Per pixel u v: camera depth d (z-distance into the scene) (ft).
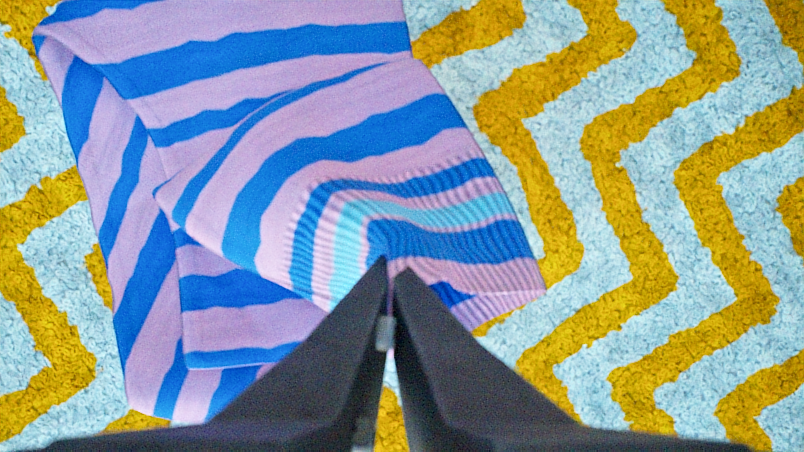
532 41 0.592
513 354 0.612
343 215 0.412
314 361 0.286
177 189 0.522
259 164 0.475
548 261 0.592
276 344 0.568
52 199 0.611
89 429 0.633
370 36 0.558
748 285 0.638
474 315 0.561
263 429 0.208
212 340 0.567
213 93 0.566
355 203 0.413
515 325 0.603
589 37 0.608
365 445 0.283
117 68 0.566
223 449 0.172
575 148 0.587
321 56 0.546
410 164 0.491
